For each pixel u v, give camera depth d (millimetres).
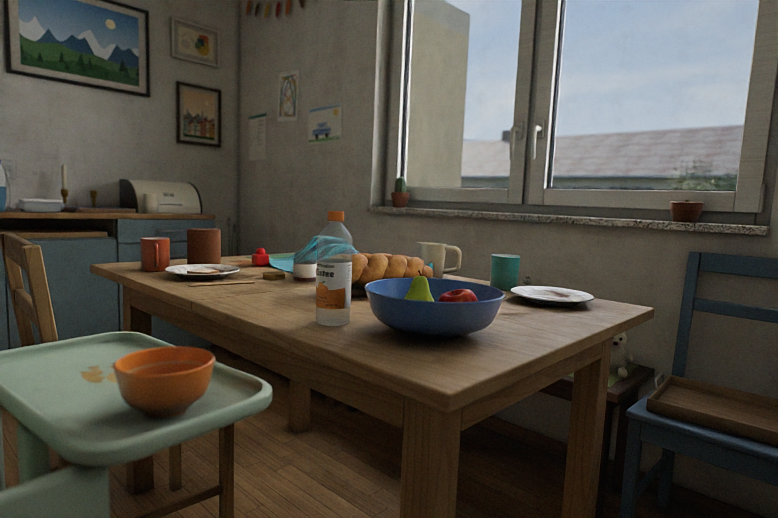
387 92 2635
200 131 3291
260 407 610
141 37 2968
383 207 2527
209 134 3338
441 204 2442
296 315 993
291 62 3037
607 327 1004
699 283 1619
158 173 3134
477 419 805
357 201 2706
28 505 446
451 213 2238
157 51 3049
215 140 3374
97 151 2873
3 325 2263
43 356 764
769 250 1489
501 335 905
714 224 1553
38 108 2648
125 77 2929
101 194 2913
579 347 902
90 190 2772
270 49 3179
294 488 1687
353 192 2724
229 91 3416
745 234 1527
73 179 2801
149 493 1626
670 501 1703
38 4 2593
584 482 1241
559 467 1897
